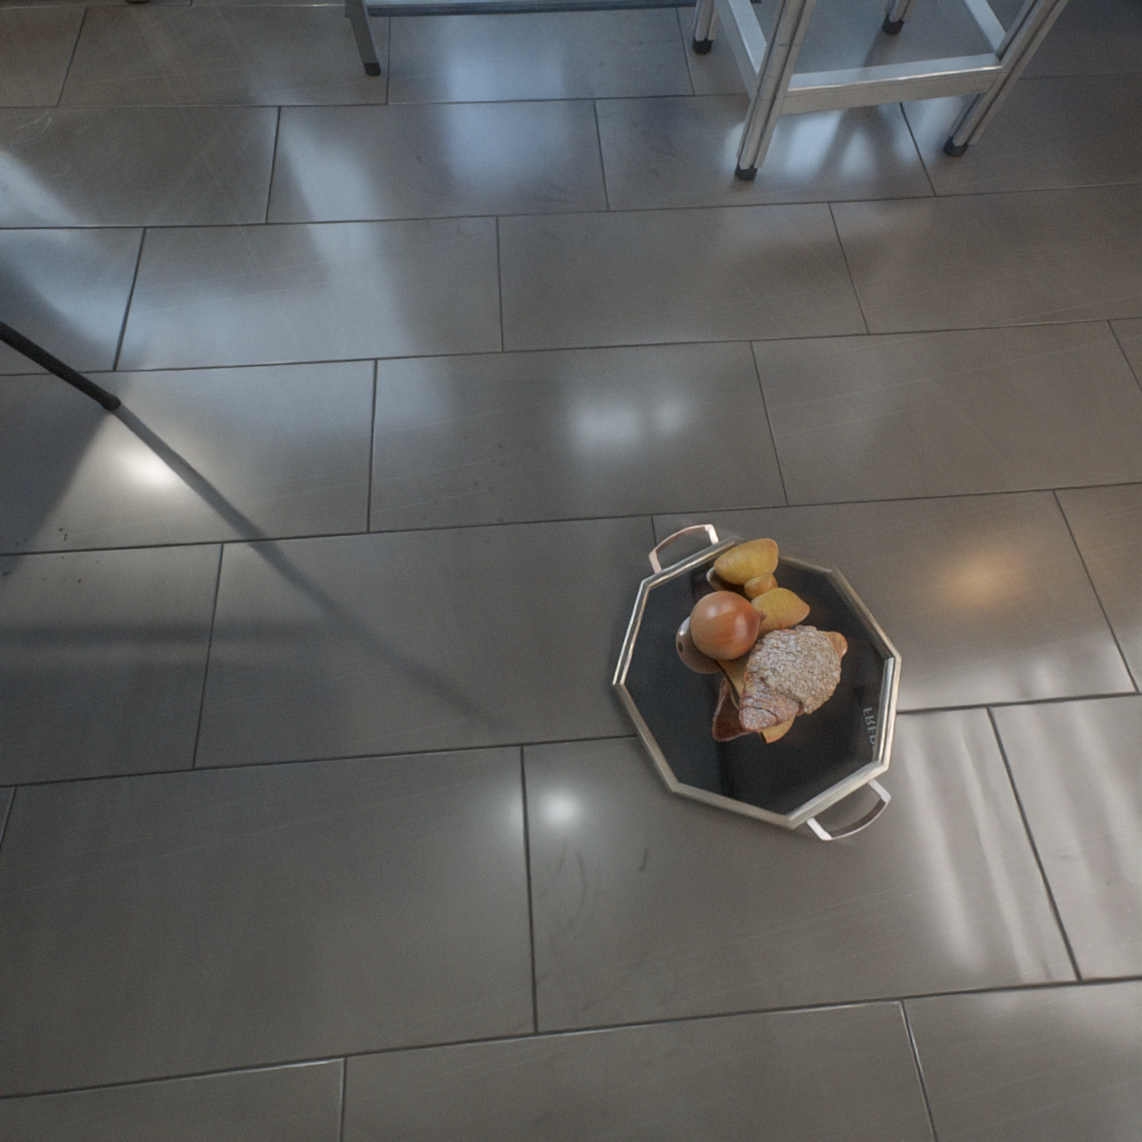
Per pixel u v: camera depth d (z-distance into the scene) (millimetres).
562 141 1077
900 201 1041
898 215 1029
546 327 927
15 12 1162
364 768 693
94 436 841
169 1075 589
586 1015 612
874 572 794
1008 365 920
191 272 951
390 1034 603
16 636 738
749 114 972
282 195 1014
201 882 647
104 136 1050
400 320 926
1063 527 823
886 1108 592
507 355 906
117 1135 573
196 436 845
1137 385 910
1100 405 896
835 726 714
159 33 1151
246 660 735
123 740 698
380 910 642
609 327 929
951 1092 598
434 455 843
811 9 829
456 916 641
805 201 1036
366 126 1078
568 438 857
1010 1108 595
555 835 672
